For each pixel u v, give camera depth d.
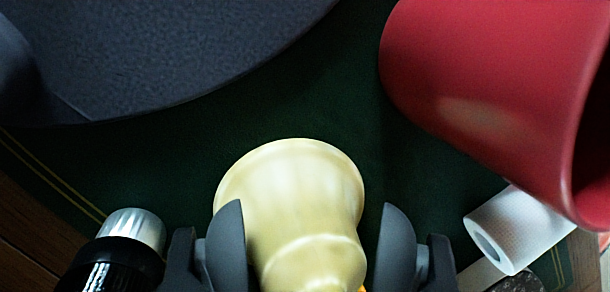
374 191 0.176
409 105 0.131
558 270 0.266
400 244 0.093
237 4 0.119
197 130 0.140
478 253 0.222
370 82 0.151
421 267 0.097
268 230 0.122
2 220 0.132
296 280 0.108
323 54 0.141
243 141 0.147
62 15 0.105
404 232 0.097
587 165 0.107
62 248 0.145
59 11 0.105
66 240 0.144
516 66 0.072
